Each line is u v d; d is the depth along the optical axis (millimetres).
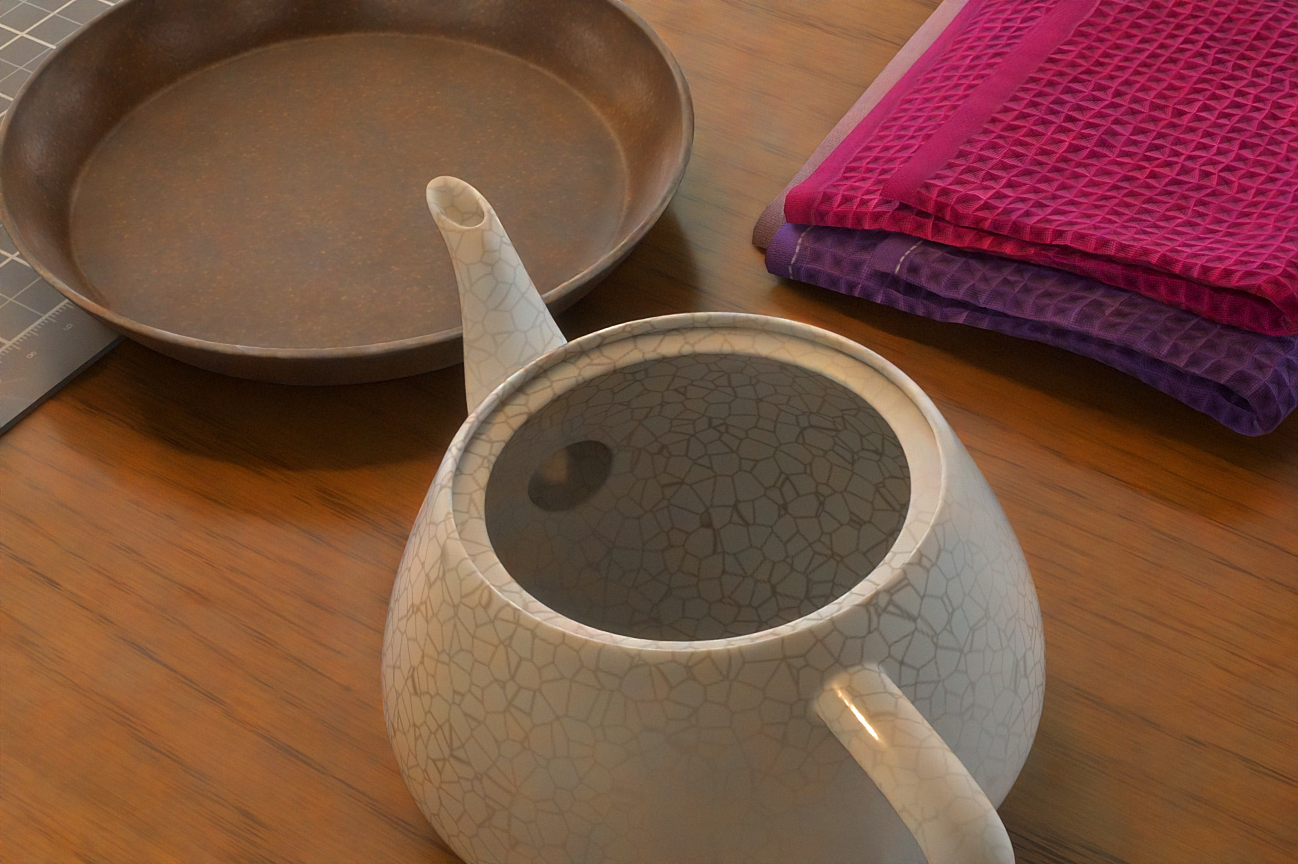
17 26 773
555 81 731
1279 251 621
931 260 648
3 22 775
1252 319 617
